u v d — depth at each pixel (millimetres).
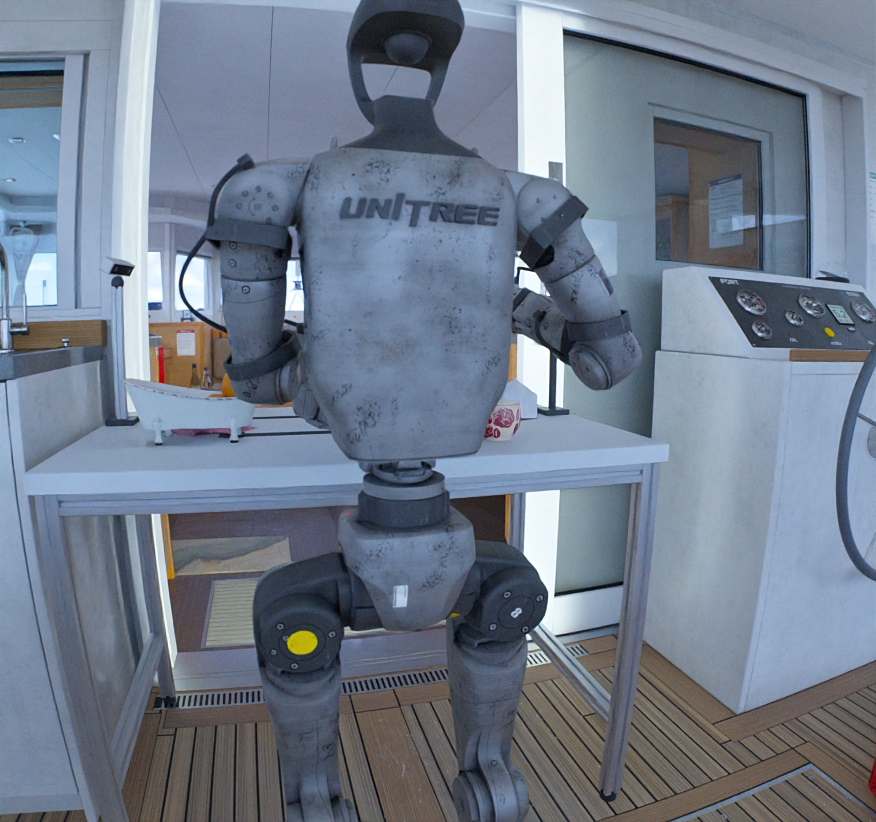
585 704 1446
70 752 932
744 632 1338
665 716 1368
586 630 1840
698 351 1537
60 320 1381
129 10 1233
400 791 1138
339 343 519
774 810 1004
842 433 1135
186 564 2315
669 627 1636
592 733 1324
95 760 815
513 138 3254
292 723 609
